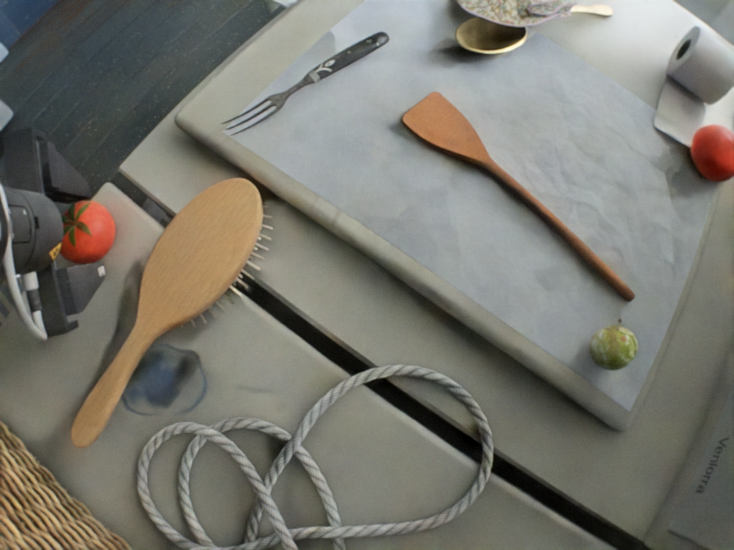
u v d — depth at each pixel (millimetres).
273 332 322
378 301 330
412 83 359
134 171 360
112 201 352
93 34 1592
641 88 368
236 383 311
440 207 325
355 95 354
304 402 308
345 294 331
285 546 259
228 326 323
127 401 304
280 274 335
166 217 1132
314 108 350
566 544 277
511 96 357
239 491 288
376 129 344
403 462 297
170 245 299
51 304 238
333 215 323
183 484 280
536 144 343
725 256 344
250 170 336
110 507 279
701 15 816
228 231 303
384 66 364
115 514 278
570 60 374
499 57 371
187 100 382
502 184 332
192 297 289
